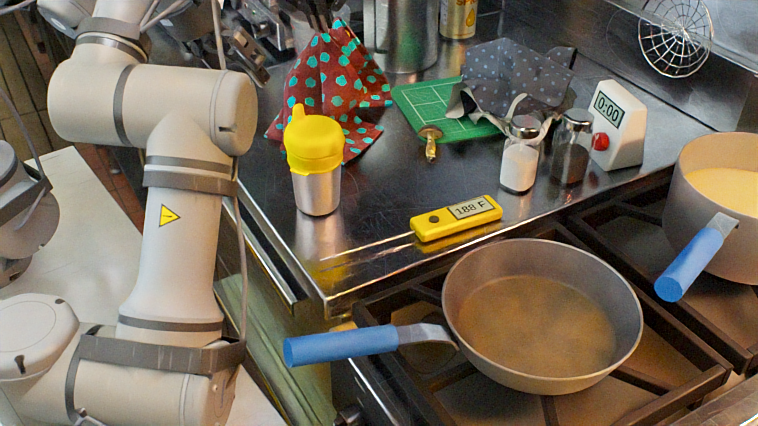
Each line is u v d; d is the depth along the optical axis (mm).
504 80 1101
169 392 605
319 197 906
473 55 1168
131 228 1062
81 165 1187
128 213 2407
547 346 757
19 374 608
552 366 736
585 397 767
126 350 610
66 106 639
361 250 879
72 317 645
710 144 913
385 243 890
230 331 1511
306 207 919
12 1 853
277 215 932
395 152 1045
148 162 637
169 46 1313
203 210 635
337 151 871
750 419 687
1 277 957
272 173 1005
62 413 625
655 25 1127
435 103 1148
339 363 837
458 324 780
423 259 867
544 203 952
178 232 626
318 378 1017
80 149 2705
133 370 610
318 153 859
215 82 628
